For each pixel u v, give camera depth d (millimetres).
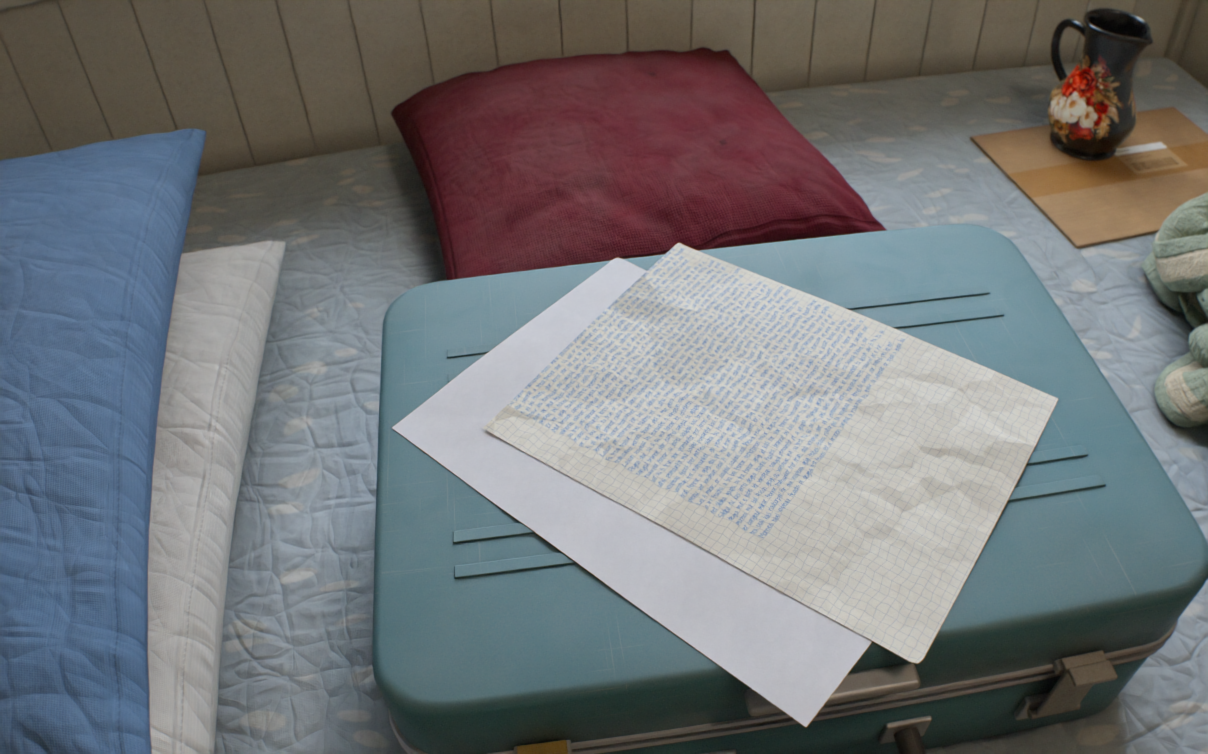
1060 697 518
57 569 458
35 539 465
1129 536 496
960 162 1017
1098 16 946
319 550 711
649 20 1080
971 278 649
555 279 671
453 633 483
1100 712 584
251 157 1118
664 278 662
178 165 760
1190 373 738
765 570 496
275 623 669
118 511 498
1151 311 840
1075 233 918
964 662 487
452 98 945
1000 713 548
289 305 910
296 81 1060
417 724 467
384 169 1064
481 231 820
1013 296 634
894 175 1004
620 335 624
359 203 1021
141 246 648
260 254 845
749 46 1125
